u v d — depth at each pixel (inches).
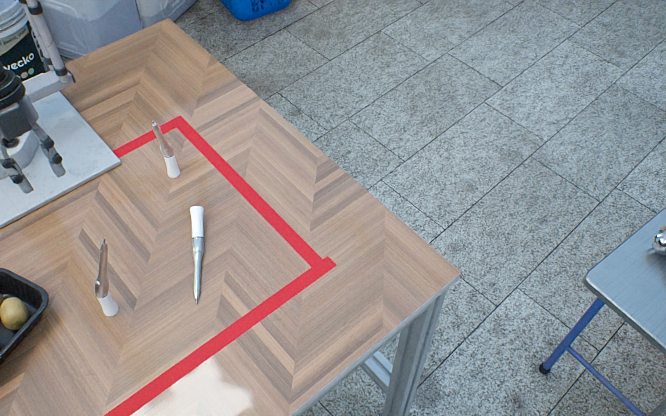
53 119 51.10
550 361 68.57
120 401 37.26
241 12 108.47
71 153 48.84
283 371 38.67
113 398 37.36
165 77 55.37
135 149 49.92
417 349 50.34
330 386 38.96
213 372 38.52
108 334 39.93
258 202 46.87
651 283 54.52
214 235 44.91
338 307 41.53
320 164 49.41
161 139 44.06
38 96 48.52
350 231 45.42
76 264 43.12
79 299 41.44
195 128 51.54
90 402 37.18
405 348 52.49
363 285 42.63
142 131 51.18
